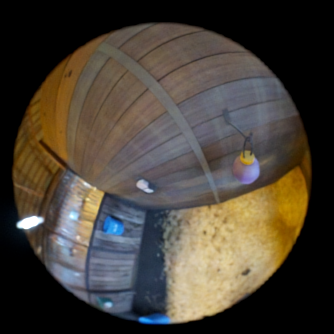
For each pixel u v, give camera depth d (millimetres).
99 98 271
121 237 1387
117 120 390
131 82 229
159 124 400
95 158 686
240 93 171
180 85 234
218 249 791
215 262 672
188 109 316
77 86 162
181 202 1289
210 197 1039
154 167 689
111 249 1097
